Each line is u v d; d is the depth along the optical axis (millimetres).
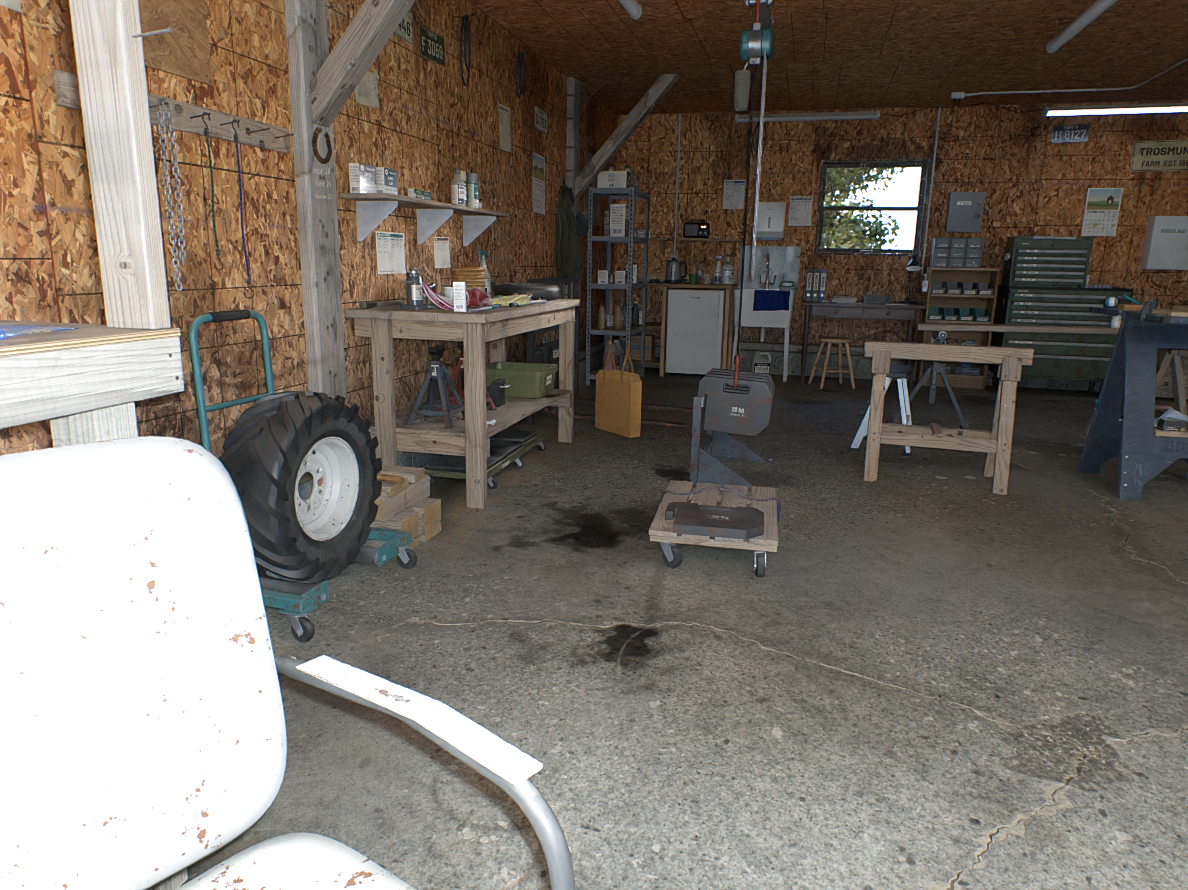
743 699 2084
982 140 7349
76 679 873
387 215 3580
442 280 4526
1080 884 1480
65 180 2206
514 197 5517
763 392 3976
